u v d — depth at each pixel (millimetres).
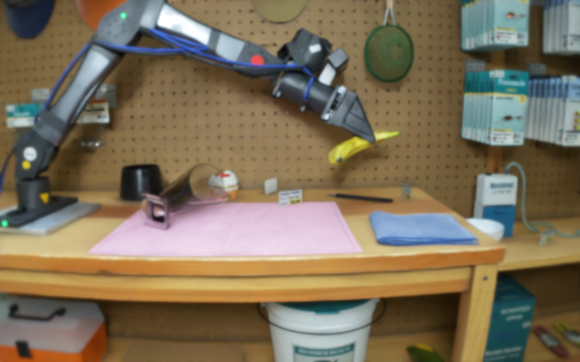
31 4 817
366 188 933
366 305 768
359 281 561
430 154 946
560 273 1022
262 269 530
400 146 939
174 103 954
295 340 758
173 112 901
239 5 870
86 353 797
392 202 805
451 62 912
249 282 553
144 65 880
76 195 869
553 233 819
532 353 876
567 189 981
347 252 544
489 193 842
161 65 883
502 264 733
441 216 673
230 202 817
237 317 992
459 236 574
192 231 632
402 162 946
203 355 897
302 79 750
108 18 635
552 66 924
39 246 544
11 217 614
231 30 878
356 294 564
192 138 913
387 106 923
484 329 573
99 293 546
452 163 952
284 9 864
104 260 518
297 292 559
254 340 1005
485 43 789
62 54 864
